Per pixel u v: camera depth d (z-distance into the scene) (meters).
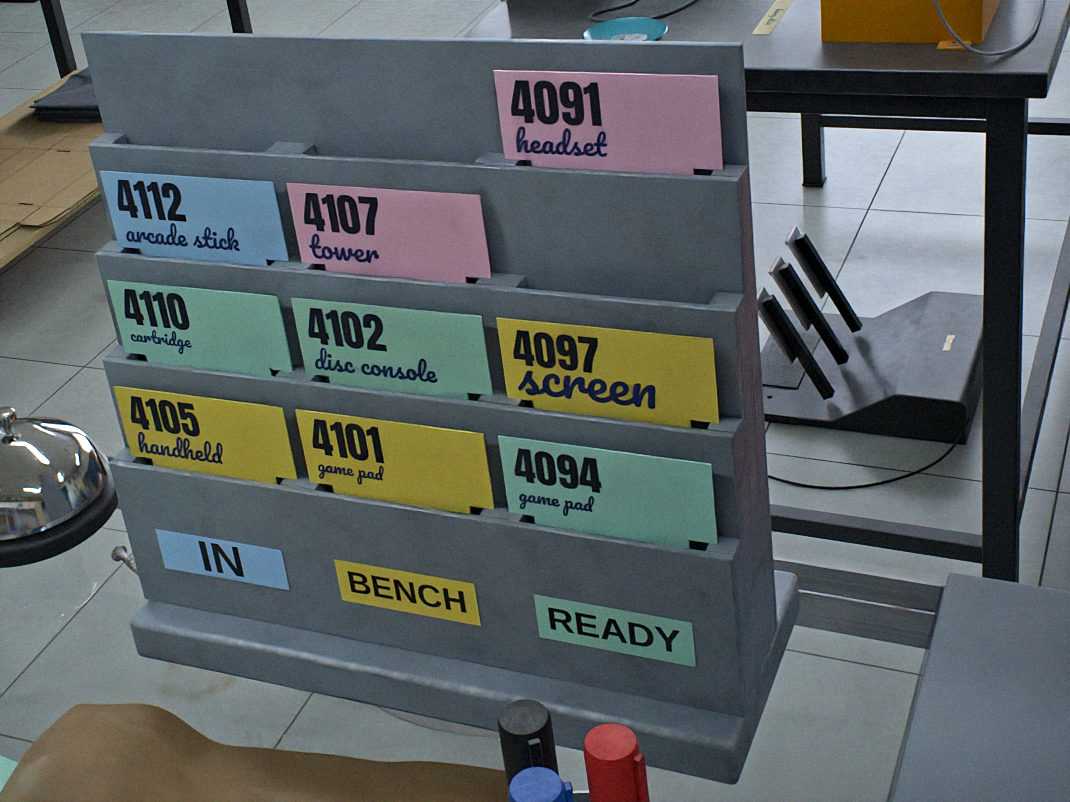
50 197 3.107
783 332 2.410
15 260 3.332
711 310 0.545
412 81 0.581
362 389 0.612
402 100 0.586
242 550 0.661
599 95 0.547
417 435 0.603
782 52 1.738
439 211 0.581
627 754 0.422
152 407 0.655
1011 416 1.804
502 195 0.573
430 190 0.585
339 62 0.590
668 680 0.599
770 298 2.396
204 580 0.680
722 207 0.539
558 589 0.600
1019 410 1.817
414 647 0.647
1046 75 1.594
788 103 1.745
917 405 2.322
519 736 0.434
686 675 0.594
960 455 2.309
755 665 0.602
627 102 0.544
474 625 0.627
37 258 3.326
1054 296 2.372
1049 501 2.195
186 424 0.651
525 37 1.893
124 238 0.651
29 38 4.663
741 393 0.557
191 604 0.691
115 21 4.698
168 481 0.661
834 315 2.658
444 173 0.579
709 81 0.528
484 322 0.587
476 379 0.595
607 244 0.564
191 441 0.655
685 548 0.570
